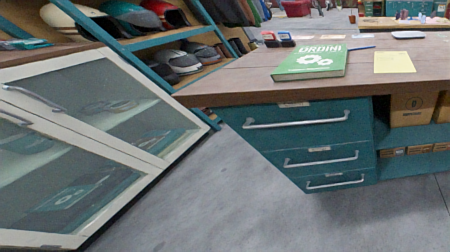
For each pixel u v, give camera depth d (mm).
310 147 600
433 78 442
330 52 542
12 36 792
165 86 1091
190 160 1195
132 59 949
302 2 7236
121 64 905
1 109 589
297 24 5880
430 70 487
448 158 1116
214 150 1271
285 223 882
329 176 798
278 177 1097
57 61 720
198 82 404
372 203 971
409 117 803
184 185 1043
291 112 464
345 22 6397
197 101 372
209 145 1311
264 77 432
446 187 1057
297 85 399
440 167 1058
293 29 5139
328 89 404
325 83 410
